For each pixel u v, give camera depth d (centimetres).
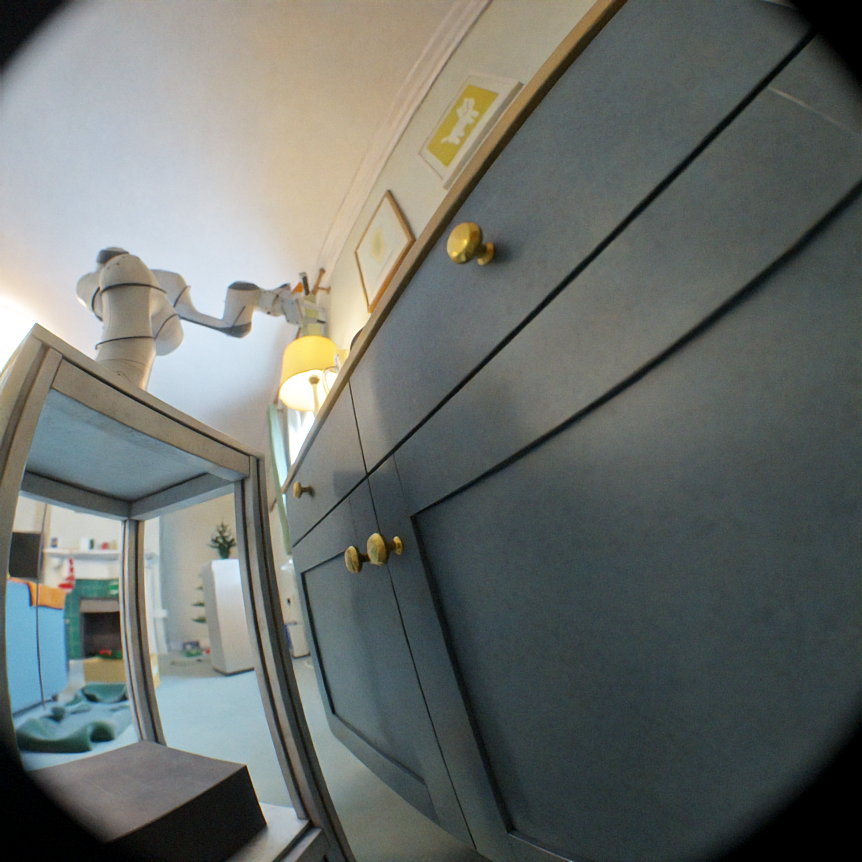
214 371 253.7
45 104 51.6
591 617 14.8
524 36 65.0
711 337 11.3
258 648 32.9
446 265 27.3
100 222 114.9
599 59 13.6
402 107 123.6
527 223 19.8
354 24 85.2
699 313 11.2
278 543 307.7
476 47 85.5
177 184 121.5
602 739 12.0
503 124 20.7
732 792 5.2
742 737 6.4
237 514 42.3
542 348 18.7
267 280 198.0
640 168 12.9
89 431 28.7
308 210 165.3
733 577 9.4
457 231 21.2
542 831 12.1
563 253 17.5
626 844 7.4
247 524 41.2
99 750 37.4
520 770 15.6
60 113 59.7
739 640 8.4
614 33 12.1
